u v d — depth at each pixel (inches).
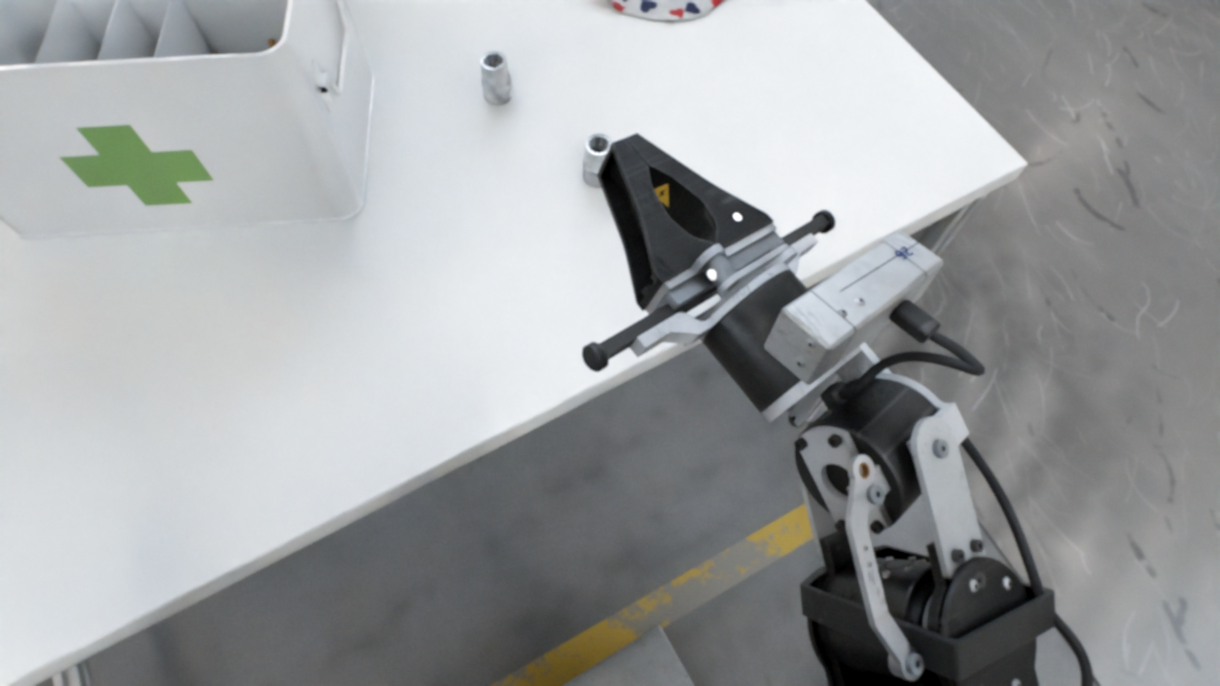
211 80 20.50
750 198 27.81
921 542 53.16
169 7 25.52
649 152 14.89
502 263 26.25
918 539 53.25
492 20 31.62
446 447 23.22
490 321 25.22
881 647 12.39
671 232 13.99
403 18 31.53
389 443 23.22
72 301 25.12
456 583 51.06
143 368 24.10
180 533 21.81
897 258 12.55
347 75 26.09
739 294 13.32
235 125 22.13
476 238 26.68
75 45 26.31
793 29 31.88
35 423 23.17
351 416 23.58
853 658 13.26
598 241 26.77
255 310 25.16
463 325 25.12
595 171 27.02
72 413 23.35
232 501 22.27
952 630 11.50
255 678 48.04
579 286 25.92
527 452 55.34
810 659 49.51
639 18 31.91
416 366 24.41
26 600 20.84
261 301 25.32
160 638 48.91
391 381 24.15
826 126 29.49
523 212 27.24
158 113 21.42
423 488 53.92
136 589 21.08
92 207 24.95
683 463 55.30
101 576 21.20
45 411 23.35
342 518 22.47
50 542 21.57
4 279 25.42
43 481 22.36
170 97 20.92
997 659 11.70
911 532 53.46
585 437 55.98
